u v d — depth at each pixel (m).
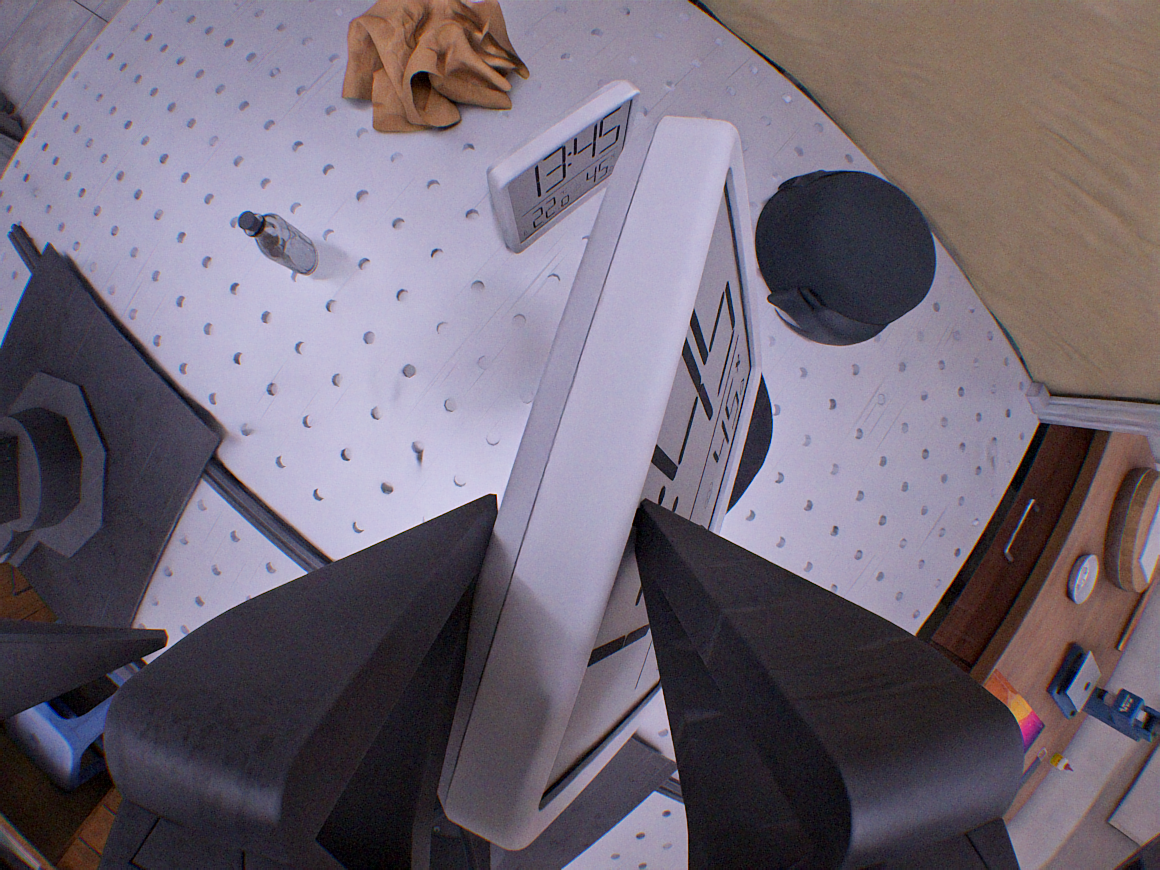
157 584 0.485
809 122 0.535
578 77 0.496
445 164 0.489
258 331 0.480
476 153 0.492
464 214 0.498
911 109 0.431
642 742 0.580
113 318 0.448
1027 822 0.657
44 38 0.825
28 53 0.816
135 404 0.440
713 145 0.088
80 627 0.059
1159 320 0.335
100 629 0.061
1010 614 0.632
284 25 0.445
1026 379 0.615
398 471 0.514
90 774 0.835
